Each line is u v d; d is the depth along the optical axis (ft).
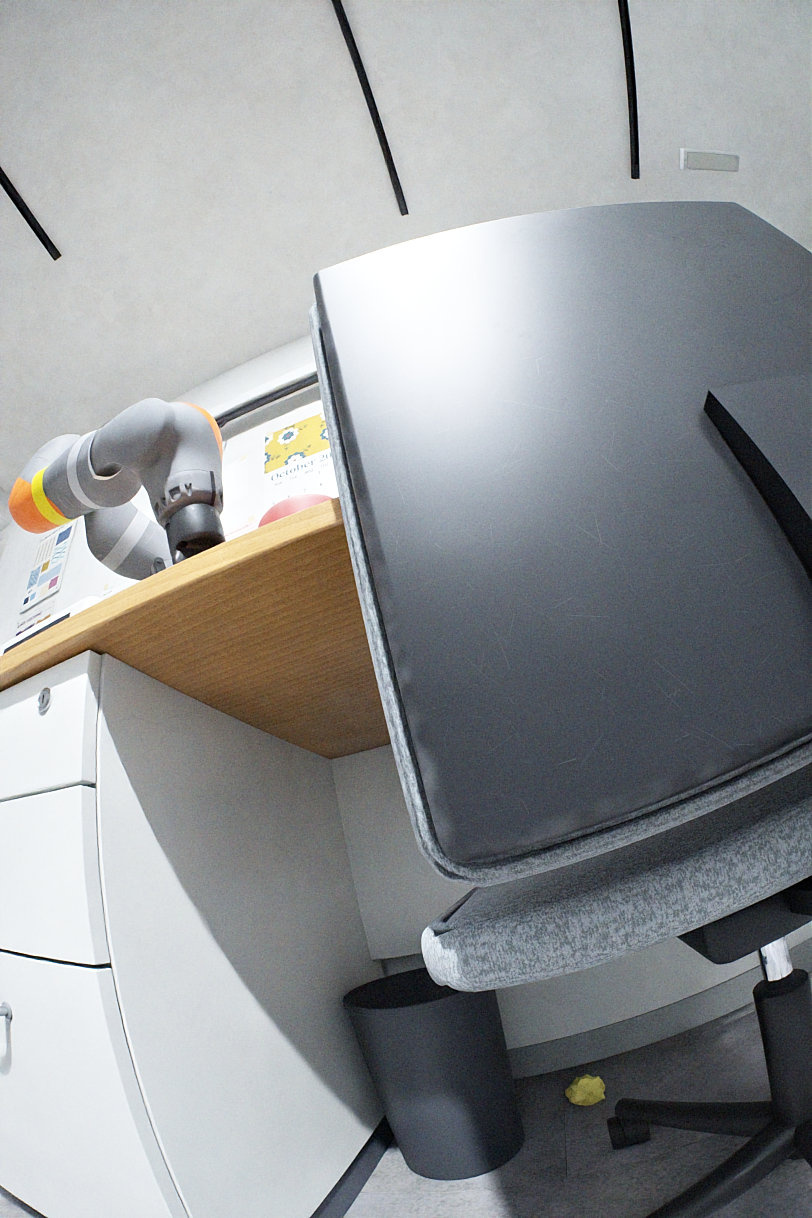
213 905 1.324
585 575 0.527
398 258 0.888
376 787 2.732
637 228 0.800
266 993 1.340
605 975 2.172
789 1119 0.556
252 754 1.985
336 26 2.185
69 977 0.768
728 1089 1.144
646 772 0.439
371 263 0.902
